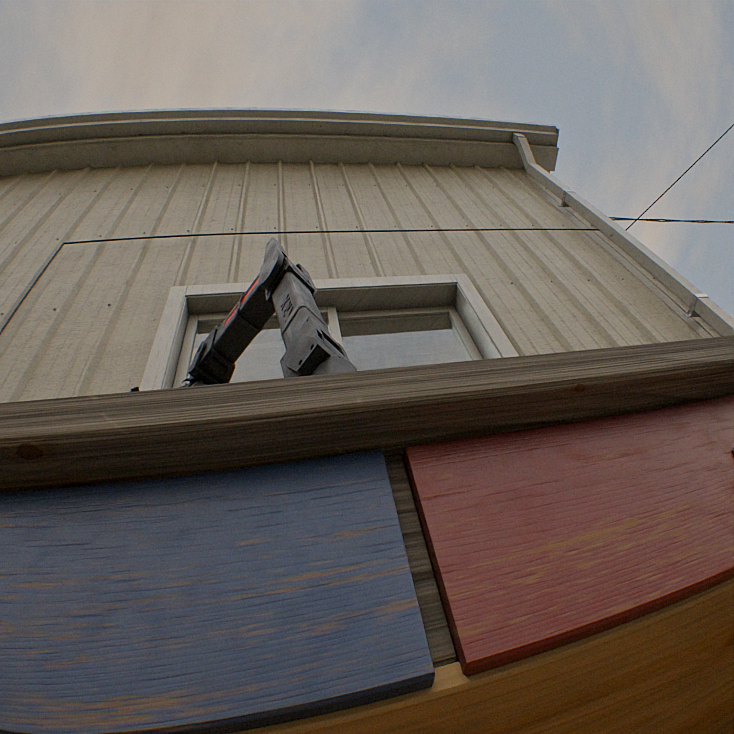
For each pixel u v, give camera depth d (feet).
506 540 1.092
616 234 8.248
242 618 0.895
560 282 7.136
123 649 0.814
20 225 7.154
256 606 0.917
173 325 5.259
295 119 10.411
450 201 9.599
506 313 6.357
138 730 0.719
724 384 1.614
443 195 9.862
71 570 0.910
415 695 0.858
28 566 0.896
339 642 0.883
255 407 1.174
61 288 5.787
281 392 1.226
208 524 1.044
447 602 0.975
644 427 1.442
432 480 1.207
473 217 9.039
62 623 0.826
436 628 0.960
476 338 6.114
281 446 1.205
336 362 1.566
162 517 1.042
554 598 0.990
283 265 2.398
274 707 0.783
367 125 10.842
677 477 1.289
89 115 9.296
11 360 4.623
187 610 0.891
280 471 1.181
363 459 1.238
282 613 0.913
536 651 0.924
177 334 5.198
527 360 1.446
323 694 0.810
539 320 6.302
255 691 0.799
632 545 1.106
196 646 0.842
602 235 9.059
